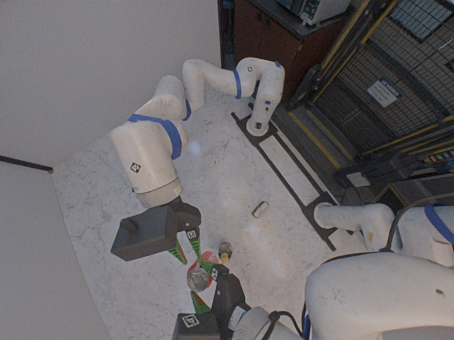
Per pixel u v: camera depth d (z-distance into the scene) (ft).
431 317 0.272
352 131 5.446
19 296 1.255
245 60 1.693
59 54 1.389
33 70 1.342
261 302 1.963
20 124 1.643
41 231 1.836
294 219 2.267
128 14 1.478
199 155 2.551
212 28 2.167
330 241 2.114
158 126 0.729
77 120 2.128
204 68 1.577
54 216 2.130
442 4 1.897
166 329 1.862
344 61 3.762
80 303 1.760
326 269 0.488
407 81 3.243
